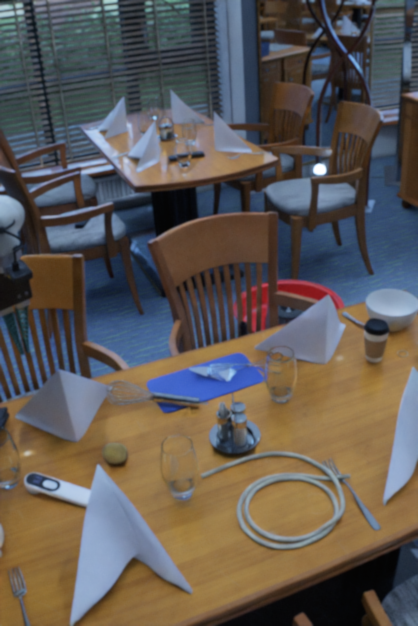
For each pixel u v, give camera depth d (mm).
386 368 1616
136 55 4471
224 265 2175
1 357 3090
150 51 4355
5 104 4159
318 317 1582
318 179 3103
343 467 1329
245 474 1332
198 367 1638
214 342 2260
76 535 1214
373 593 1149
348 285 3498
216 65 4607
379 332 1580
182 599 1079
